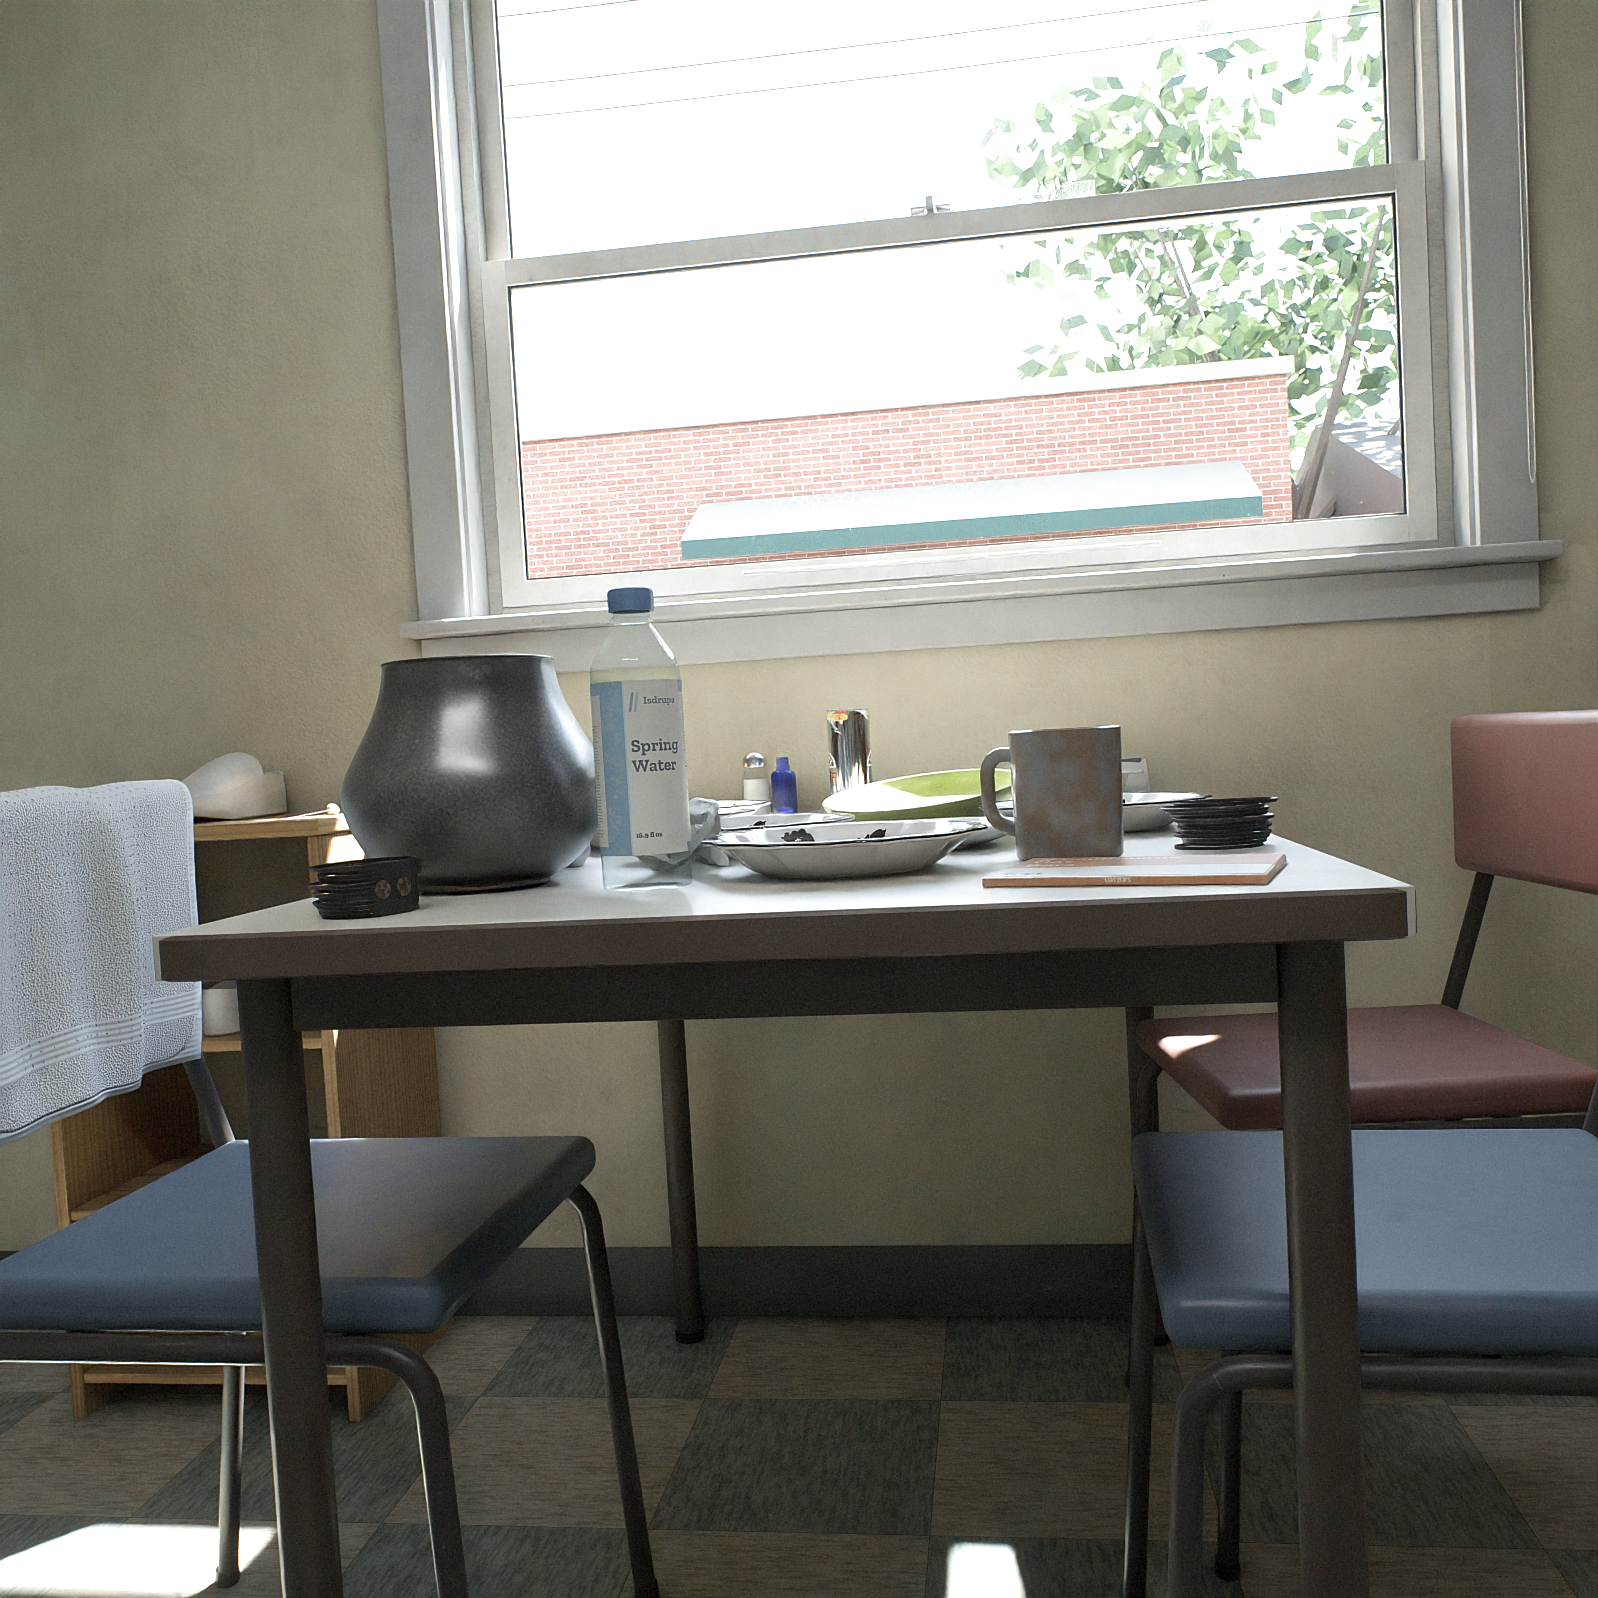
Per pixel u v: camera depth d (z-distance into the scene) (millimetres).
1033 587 1935
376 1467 1706
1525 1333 870
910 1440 1698
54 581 2194
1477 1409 1695
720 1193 2100
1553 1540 1422
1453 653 1917
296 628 2144
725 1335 2031
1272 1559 1417
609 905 901
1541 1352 873
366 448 2113
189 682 2172
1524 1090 1381
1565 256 1871
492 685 1021
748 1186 2093
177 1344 1027
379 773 1003
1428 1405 1711
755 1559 1468
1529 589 1886
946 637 1996
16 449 2191
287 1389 912
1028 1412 1751
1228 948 824
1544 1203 1034
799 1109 2076
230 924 916
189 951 866
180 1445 1790
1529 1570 1375
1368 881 800
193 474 2153
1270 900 775
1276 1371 893
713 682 2060
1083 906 790
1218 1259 963
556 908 901
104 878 1261
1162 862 908
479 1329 2103
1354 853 1949
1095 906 789
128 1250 1108
